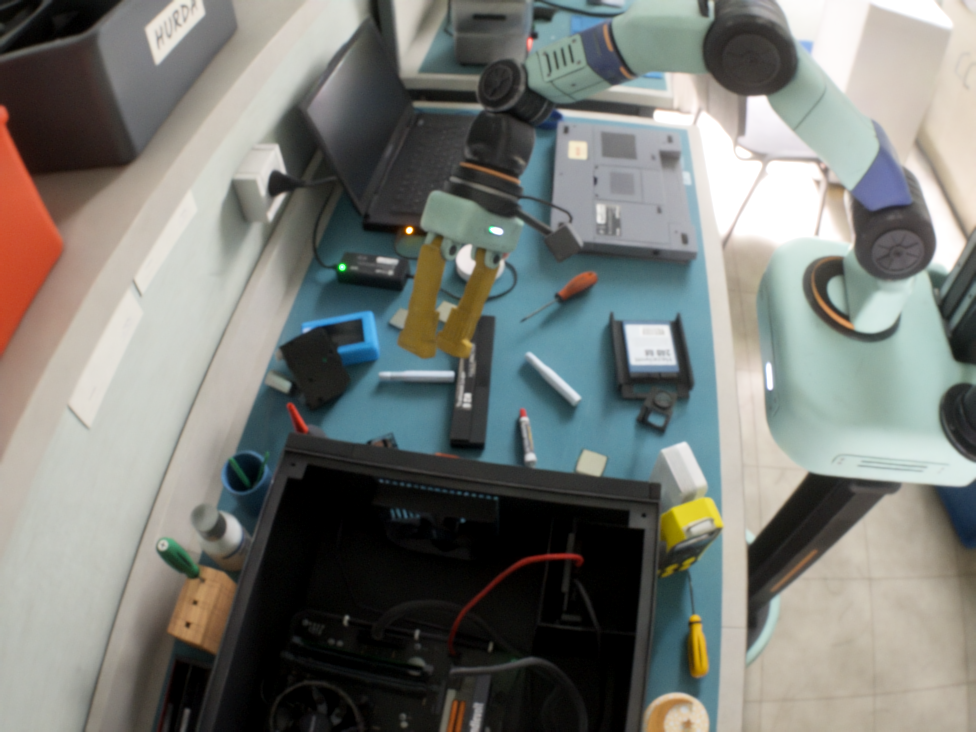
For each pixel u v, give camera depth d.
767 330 0.628
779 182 2.512
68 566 0.549
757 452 1.772
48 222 0.235
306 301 1.006
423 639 0.678
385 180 1.140
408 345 0.565
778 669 1.390
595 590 0.711
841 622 1.445
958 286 0.565
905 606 1.446
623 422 0.864
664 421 0.860
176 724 0.614
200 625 0.639
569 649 0.650
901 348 0.567
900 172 0.461
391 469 0.626
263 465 0.729
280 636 0.651
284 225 1.000
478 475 0.617
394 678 0.643
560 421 0.868
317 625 0.679
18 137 0.268
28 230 0.222
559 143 1.191
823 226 2.350
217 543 0.693
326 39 1.087
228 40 0.362
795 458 0.572
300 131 1.049
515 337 0.954
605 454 0.836
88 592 0.580
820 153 0.476
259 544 0.578
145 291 0.675
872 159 0.458
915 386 0.539
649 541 0.574
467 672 0.508
